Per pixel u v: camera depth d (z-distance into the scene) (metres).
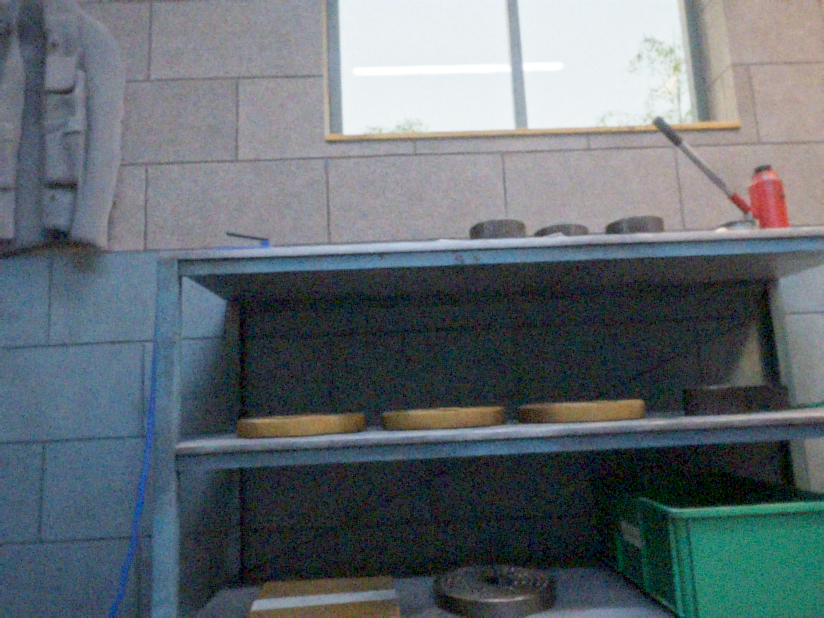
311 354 1.616
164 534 1.060
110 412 1.577
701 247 1.180
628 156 1.730
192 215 1.665
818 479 1.605
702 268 1.453
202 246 1.653
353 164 1.702
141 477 1.185
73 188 1.588
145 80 1.722
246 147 1.700
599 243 1.169
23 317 1.608
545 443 1.114
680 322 1.659
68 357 1.596
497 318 1.646
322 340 1.622
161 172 1.681
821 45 1.802
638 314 1.659
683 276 1.542
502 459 1.588
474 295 1.626
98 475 1.552
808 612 1.085
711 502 1.572
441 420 1.207
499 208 1.694
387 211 1.683
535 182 1.709
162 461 1.079
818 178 1.737
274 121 1.714
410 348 1.626
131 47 1.736
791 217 1.716
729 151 1.741
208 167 1.688
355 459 1.099
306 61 1.745
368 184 1.694
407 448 1.105
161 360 1.106
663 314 1.661
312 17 1.767
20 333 1.602
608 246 1.175
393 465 1.578
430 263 1.159
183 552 1.530
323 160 1.701
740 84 1.775
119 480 1.552
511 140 1.727
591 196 1.708
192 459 1.091
